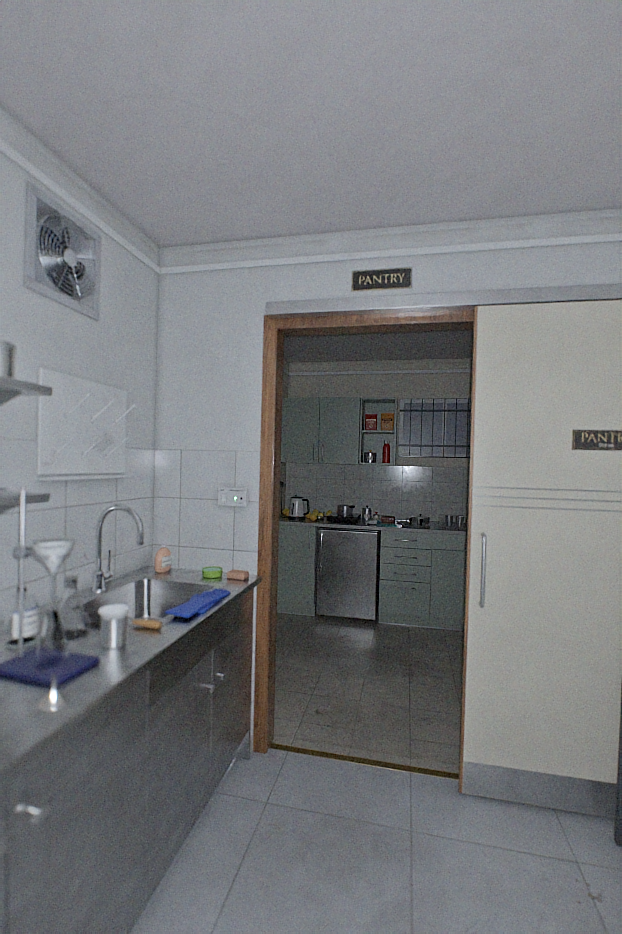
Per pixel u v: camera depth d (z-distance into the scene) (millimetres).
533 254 1864
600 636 1765
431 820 1746
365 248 2016
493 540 1851
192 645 1489
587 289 1761
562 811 1804
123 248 1956
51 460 1579
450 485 4347
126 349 2001
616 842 1643
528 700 1824
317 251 2065
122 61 1185
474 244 1901
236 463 2158
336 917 1354
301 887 1450
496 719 1851
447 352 4115
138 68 1206
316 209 1867
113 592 1773
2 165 1362
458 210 1844
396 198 1774
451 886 1466
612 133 1391
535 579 1816
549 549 1804
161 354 2242
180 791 1431
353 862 1549
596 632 1768
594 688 1770
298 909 1376
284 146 1498
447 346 3913
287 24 1074
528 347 1817
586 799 1777
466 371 4304
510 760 1840
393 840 1646
